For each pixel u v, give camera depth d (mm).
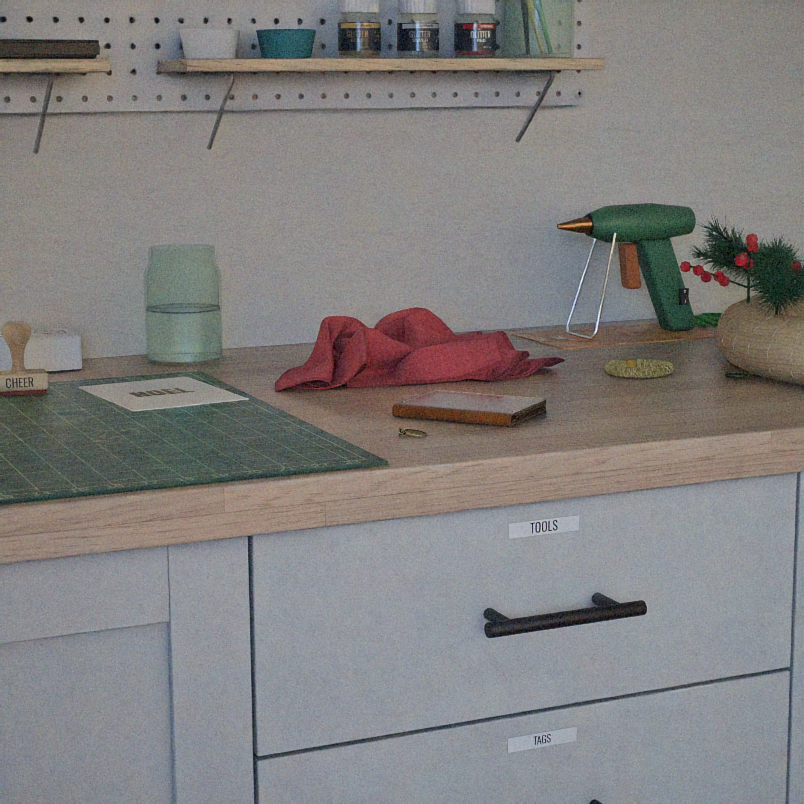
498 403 1467
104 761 1253
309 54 1747
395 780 1343
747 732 1475
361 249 1906
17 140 1737
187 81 1770
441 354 1648
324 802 1321
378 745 1332
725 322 1692
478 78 1901
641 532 1398
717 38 2046
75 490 1200
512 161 1963
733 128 2075
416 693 1338
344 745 1323
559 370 1700
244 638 1272
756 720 1477
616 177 2021
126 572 1228
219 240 1839
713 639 1444
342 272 1902
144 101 1756
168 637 1255
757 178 2100
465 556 1336
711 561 1431
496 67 1797
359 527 1296
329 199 1882
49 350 1703
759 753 1484
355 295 1913
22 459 1300
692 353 1800
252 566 1267
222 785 1285
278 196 1858
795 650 1481
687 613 1429
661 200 2051
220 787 1284
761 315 1644
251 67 1692
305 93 1823
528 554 1359
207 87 1780
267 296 1871
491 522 1341
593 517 1377
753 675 1471
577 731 1404
